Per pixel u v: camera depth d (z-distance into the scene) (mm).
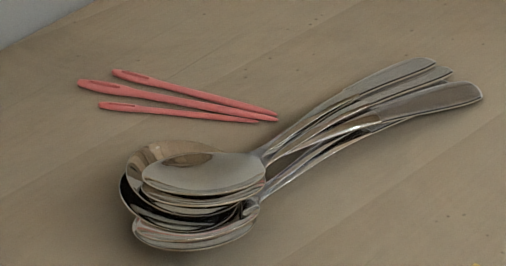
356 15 637
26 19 661
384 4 645
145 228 484
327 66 598
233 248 491
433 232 495
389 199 513
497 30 620
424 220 501
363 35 620
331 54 607
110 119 568
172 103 574
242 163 502
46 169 538
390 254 485
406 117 544
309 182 524
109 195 522
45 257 491
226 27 631
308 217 505
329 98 542
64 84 593
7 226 507
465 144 542
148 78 590
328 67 597
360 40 616
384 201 512
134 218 509
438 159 534
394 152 539
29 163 542
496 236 492
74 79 596
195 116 564
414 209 507
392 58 602
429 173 526
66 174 535
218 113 568
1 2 643
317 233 497
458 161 532
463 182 520
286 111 568
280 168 533
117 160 542
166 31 630
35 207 517
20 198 522
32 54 616
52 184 529
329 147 529
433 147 541
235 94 581
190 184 491
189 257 488
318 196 516
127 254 490
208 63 604
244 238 496
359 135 536
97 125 564
